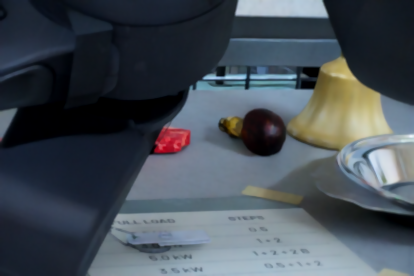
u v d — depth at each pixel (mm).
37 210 466
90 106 506
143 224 676
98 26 425
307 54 1011
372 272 641
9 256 477
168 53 445
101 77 445
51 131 485
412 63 367
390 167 792
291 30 1003
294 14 959
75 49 426
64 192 469
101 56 435
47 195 468
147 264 621
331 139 856
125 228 667
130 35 432
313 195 755
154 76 455
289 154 835
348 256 660
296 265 640
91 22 425
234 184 760
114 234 657
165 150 802
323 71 870
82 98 453
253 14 946
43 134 484
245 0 939
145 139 491
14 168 473
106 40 429
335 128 859
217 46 466
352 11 369
